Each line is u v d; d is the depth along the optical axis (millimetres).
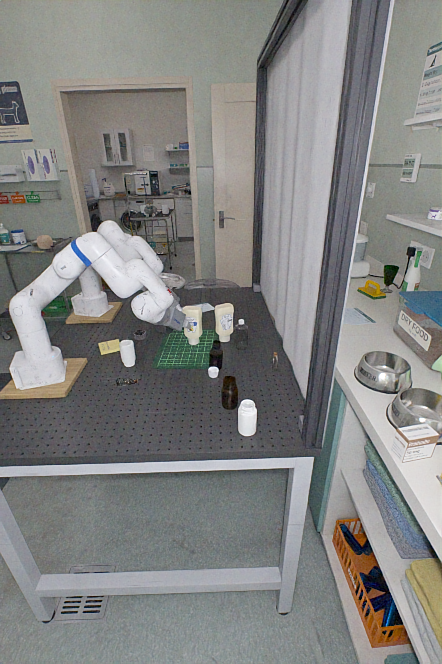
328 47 698
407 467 676
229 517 1534
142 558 1382
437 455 701
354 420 1066
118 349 1255
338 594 1162
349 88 492
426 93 1396
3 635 1159
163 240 5848
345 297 642
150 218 4745
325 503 1263
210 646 1123
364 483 1106
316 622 1175
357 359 1044
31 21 2438
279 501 1600
